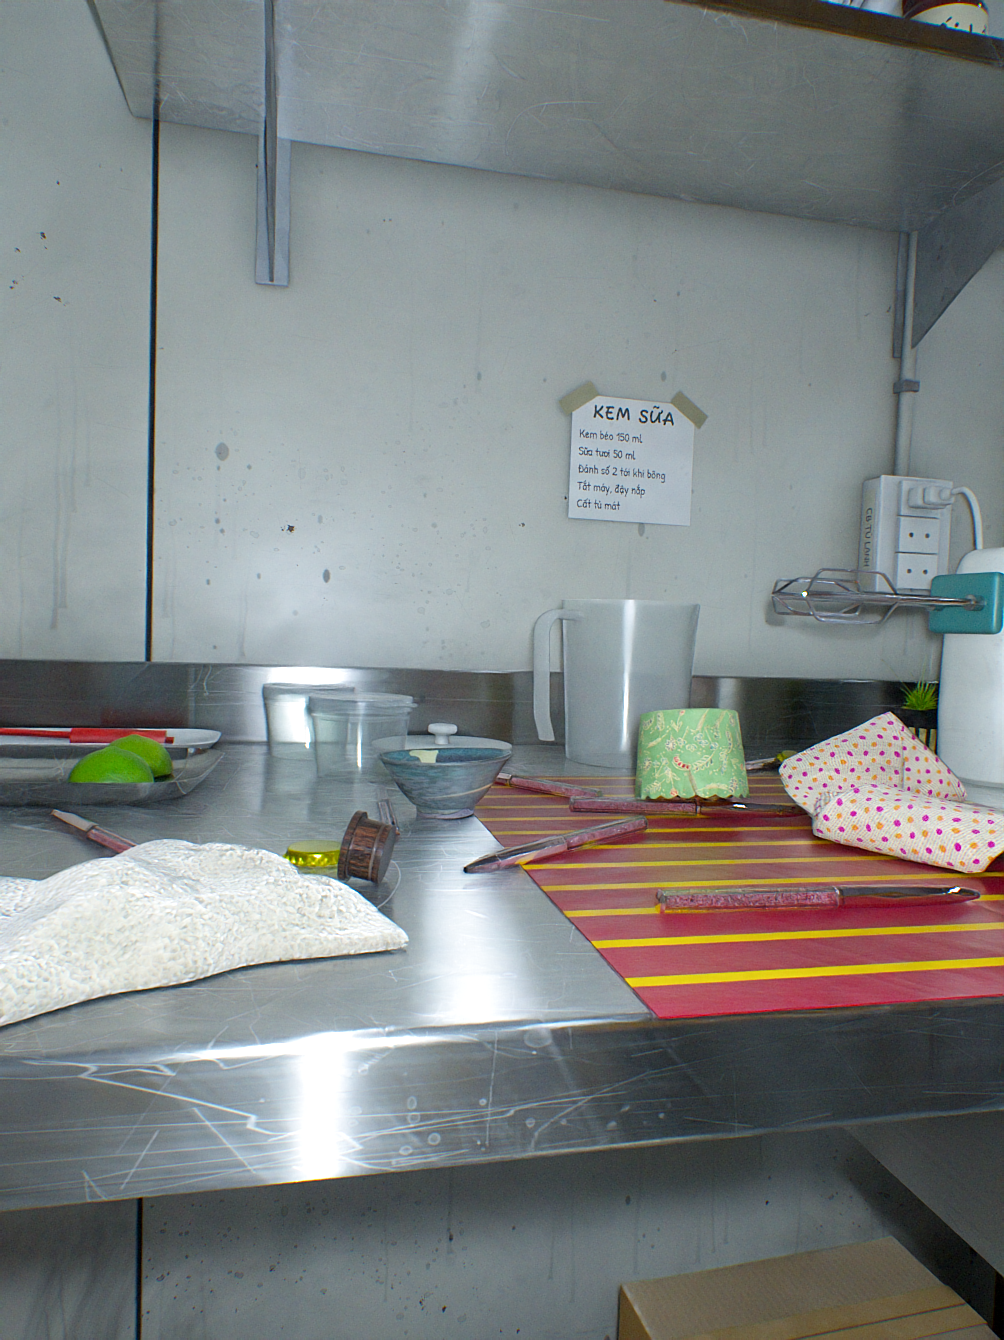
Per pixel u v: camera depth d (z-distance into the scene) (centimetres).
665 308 92.3
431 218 86.5
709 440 94.2
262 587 85.0
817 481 97.3
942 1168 41.9
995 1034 29.4
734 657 96.2
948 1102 29.1
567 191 89.4
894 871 44.1
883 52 67.5
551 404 90.2
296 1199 89.0
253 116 79.1
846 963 31.3
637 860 44.5
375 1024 25.5
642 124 78.2
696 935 33.7
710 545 94.9
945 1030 28.9
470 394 88.3
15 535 80.0
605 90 73.5
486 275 88.0
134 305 81.1
